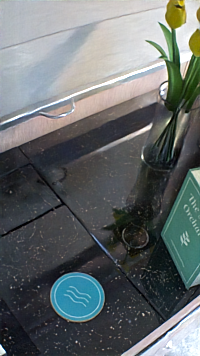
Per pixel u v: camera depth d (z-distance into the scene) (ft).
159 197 2.924
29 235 2.595
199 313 3.640
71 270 2.477
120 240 2.657
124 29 2.832
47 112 2.853
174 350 5.006
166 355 4.952
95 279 2.440
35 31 2.366
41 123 3.093
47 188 2.852
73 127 3.269
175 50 2.387
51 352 2.135
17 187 2.824
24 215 2.686
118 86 3.383
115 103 3.525
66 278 2.420
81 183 2.917
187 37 3.383
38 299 2.328
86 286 2.403
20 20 2.238
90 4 2.478
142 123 3.403
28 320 2.238
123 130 3.319
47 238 2.599
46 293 2.359
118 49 2.947
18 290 2.347
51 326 2.233
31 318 2.248
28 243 2.558
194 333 5.184
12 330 2.186
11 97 2.615
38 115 2.813
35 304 2.306
